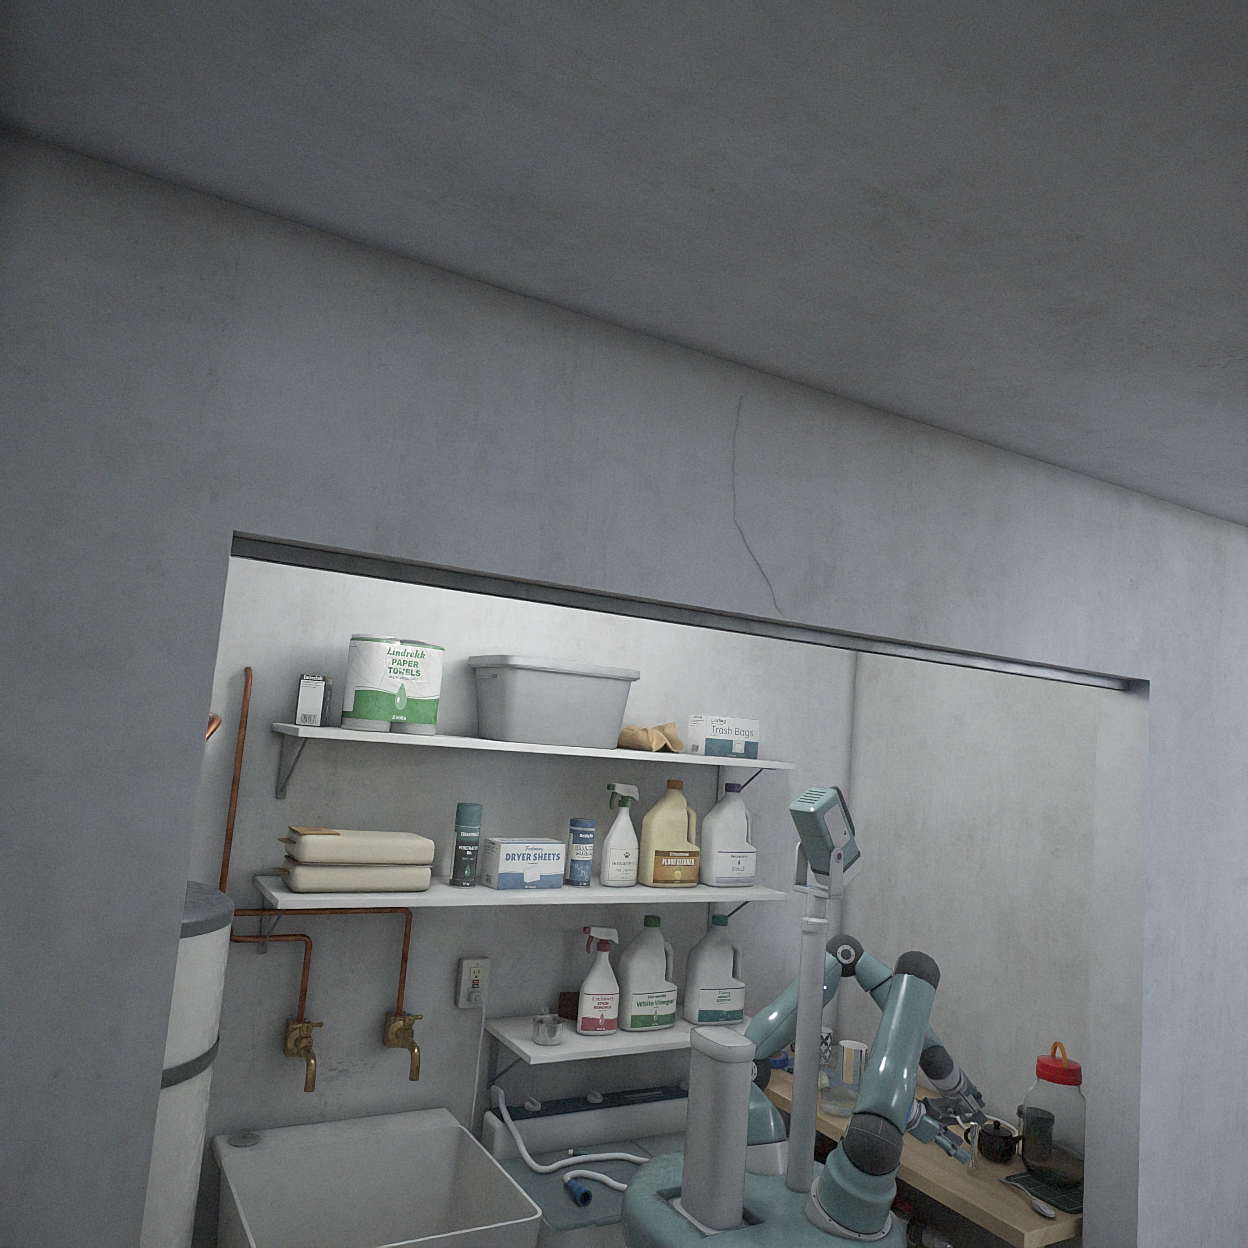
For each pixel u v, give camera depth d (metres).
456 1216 2.322
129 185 1.140
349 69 0.929
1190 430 1.705
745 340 1.480
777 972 3.065
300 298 1.232
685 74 0.896
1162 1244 2.003
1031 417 1.706
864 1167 1.805
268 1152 2.178
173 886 1.122
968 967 2.762
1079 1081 2.257
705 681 2.989
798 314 1.376
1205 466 1.894
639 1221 1.854
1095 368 1.475
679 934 2.892
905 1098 1.842
